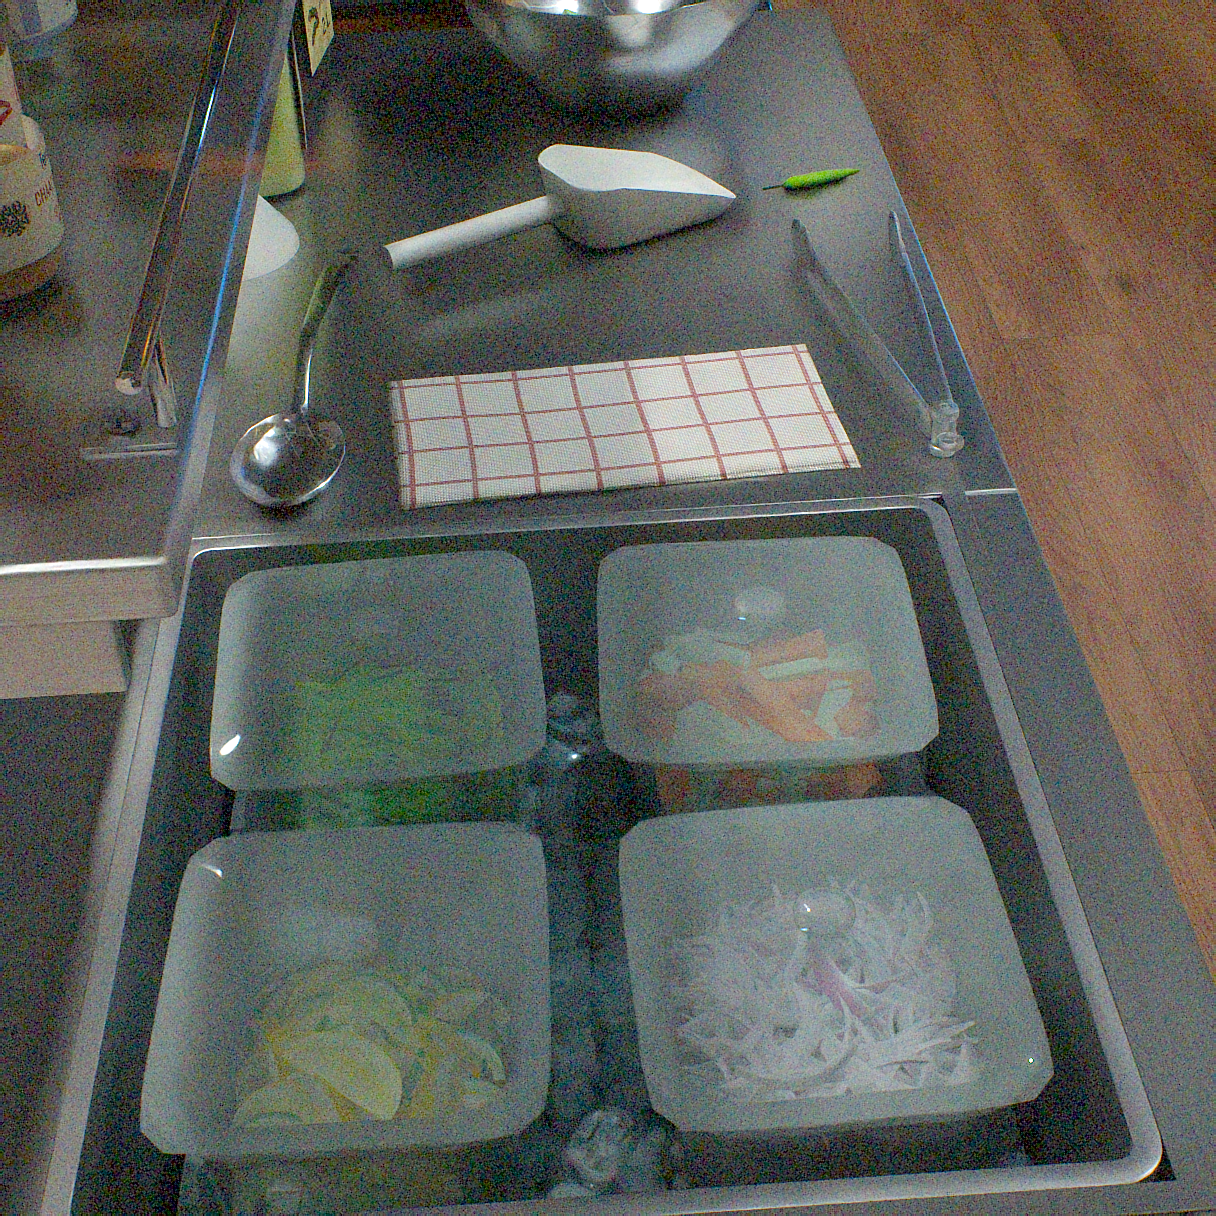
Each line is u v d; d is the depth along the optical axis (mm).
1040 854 856
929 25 3931
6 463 547
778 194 1382
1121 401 2788
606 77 1428
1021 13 3965
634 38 1394
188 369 585
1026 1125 914
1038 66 3748
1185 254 3129
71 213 672
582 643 1115
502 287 1287
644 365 1198
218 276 632
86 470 543
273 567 1070
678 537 1073
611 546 1074
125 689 544
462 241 1279
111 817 895
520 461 1114
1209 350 2891
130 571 509
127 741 936
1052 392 2813
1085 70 3725
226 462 1131
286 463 1126
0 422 565
